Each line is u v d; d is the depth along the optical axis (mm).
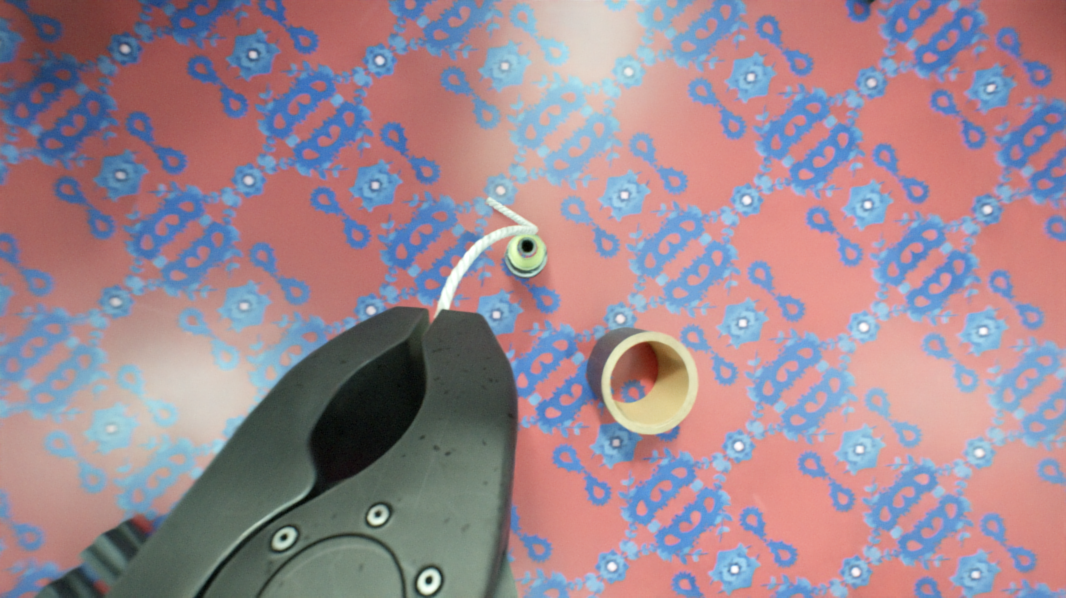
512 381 114
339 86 273
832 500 279
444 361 118
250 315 272
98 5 270
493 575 73
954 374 281
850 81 280
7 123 269
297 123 272
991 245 281
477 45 275
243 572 70
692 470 277
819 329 279
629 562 276
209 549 73
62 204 269
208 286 271
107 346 270
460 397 105
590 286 276
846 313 279
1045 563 282
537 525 275
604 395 226
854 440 279
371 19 273
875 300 280
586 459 276
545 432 275
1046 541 282
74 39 270
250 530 76
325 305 273
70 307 269
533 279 275
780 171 279
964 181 281
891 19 280
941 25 281
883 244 280
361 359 116
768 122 279
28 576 269
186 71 271
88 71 270
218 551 72
